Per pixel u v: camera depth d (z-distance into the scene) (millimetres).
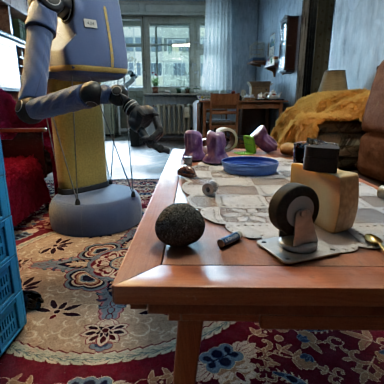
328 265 456
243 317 510
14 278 1025
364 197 778
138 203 2016
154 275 429
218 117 6330
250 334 1058
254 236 548
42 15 1500
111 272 1447
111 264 1518
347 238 545
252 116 5273
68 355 974
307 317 427
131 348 1000
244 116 5267
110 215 1835
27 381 884
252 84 4810
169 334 1060
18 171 1867
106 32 1743
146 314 1160
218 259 474
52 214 1886
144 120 1186
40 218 2127
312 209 478
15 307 1039
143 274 432
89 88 1173
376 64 2553
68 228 1826
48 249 1677
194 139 1229
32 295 1189
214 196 780
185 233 487
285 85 4591
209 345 1011
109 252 1640
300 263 461
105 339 1039
